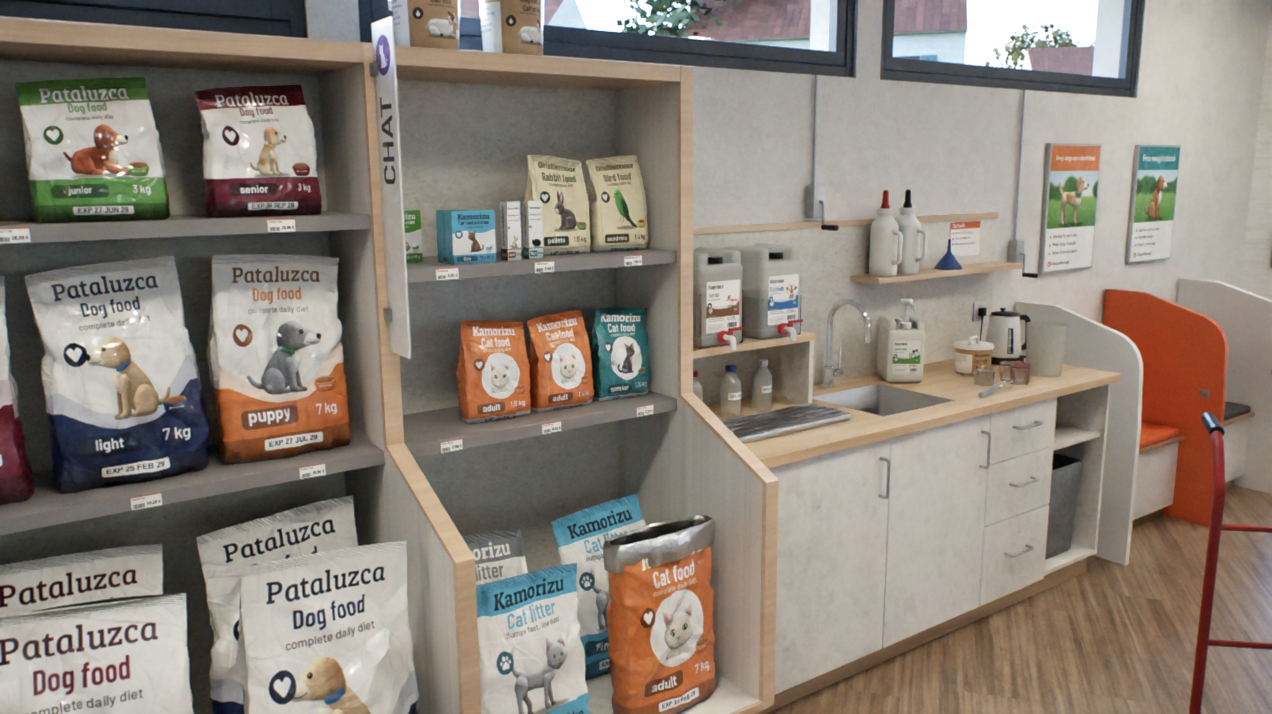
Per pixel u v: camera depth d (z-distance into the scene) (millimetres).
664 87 2882
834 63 3687
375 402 2480
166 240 2399
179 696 1963
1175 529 4702
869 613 3276
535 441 3114
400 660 2241
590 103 3049
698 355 3104
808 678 3139
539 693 2480
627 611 2625
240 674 2101
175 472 2264
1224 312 5286
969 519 3538
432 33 2471
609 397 2978
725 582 2914
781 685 3067
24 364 2261
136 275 2217
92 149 2056
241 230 2188
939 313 4233
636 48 3157
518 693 2445
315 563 2135
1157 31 4962
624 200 2913
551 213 2770
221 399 2313
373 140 2313
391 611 2259
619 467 3323
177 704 1960
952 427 3395
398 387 2442
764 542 2745
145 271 2225
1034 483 3759
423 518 2299
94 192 2053
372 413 2508
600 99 3069
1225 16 5349
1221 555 4382
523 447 3091
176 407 2231
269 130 2259
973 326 4391
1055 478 3978
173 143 2376
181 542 2524
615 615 2654
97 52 2043
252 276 2355
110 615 1934
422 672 2424
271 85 2489
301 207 2308
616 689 2707
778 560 2974
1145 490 4663
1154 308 4817
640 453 3208
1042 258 4624
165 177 2377
